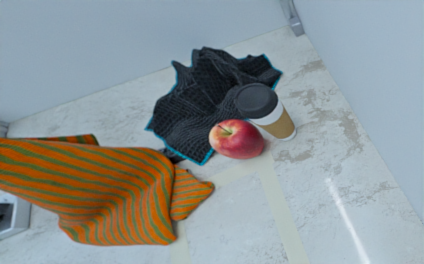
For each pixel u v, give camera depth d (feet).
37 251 0.931
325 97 1.231
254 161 1.079
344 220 0.956
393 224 0.945
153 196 0.918
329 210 0.975
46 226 0.973
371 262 0.887
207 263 0.898
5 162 0.583
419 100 0.429
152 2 1.057
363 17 0.483
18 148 0.600
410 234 0.927
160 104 1.056
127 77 1.291
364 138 1.120
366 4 0.440
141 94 1.268
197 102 1.103
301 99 1.229
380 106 0.686
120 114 1.213
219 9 1.215
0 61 0.985
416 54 0.361
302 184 1.027
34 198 0.672
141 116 1.205
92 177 0.767
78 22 0.996
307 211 0.976
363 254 0.900
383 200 0.988
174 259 0.907
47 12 0.926
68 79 1.163
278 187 1.023
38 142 0.640
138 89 1.284
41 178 0.653
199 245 0.927
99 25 1.038
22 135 1.171
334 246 0.915
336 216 0.964
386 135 0.789
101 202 0.864
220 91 1.173
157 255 0.915
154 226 0.873
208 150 1.056
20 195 0.648
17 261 0.917
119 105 1.239
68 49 1.059
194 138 1.050
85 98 1.265
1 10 0.865
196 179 0.998
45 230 0.966
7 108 1.146
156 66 1.315
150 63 1.285
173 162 1.069
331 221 0.956
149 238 0.867
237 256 0.907
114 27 1.070
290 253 0.907
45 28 0.963
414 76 0.402
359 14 0.495
